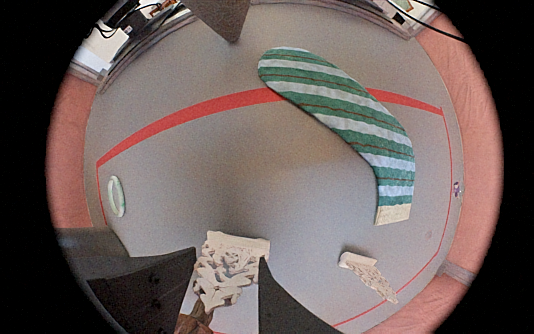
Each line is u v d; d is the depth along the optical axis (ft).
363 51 0.377
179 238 0.359
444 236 0.376
